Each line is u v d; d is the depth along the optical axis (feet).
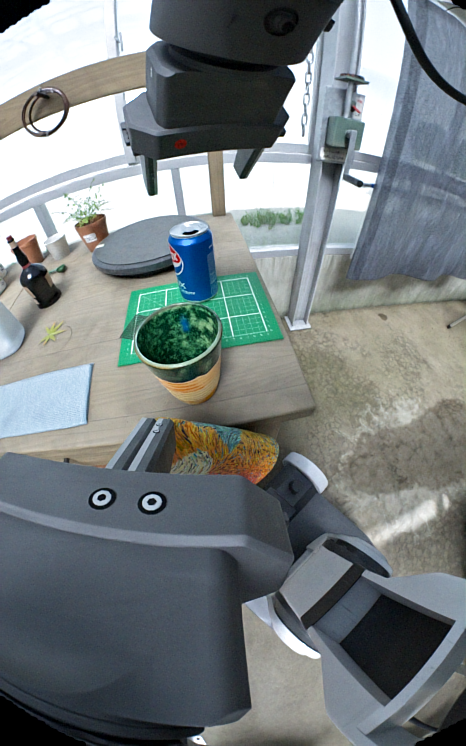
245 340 1.073
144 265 1.270
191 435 0.511
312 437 3.425
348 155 1.939
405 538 2.461
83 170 1.938
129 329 1.110
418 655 0.273
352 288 4.611
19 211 1.957
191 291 1.134
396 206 2.477
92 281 1.416
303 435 3.446
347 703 0.195
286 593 0.839
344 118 1.652
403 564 2.246
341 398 3.813
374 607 0.593
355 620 0.580
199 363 0.625
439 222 2.789
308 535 2.187
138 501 0.179
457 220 2.646
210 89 0.258
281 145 2.336
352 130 1.701
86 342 1.081
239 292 1.282
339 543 1.010
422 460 3.119
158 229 1.564
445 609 0.298
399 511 2.701
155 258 1.294
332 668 0.330
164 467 0.337
